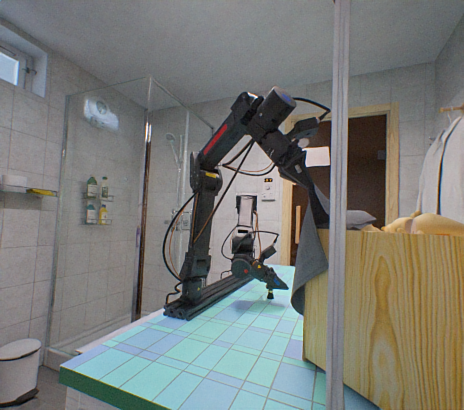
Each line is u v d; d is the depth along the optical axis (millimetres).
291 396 399
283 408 372
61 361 1666
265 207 2115
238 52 1705
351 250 430
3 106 1517
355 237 425
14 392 1381
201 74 1979
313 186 533
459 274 304
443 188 1226
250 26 1476
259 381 433
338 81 332
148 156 1539
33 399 1426
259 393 402
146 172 1517
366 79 1874
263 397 393
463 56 1331
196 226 725
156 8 1382
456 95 1389
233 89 2183
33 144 1664
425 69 1735
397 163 1747
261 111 519
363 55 1685
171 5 1359
